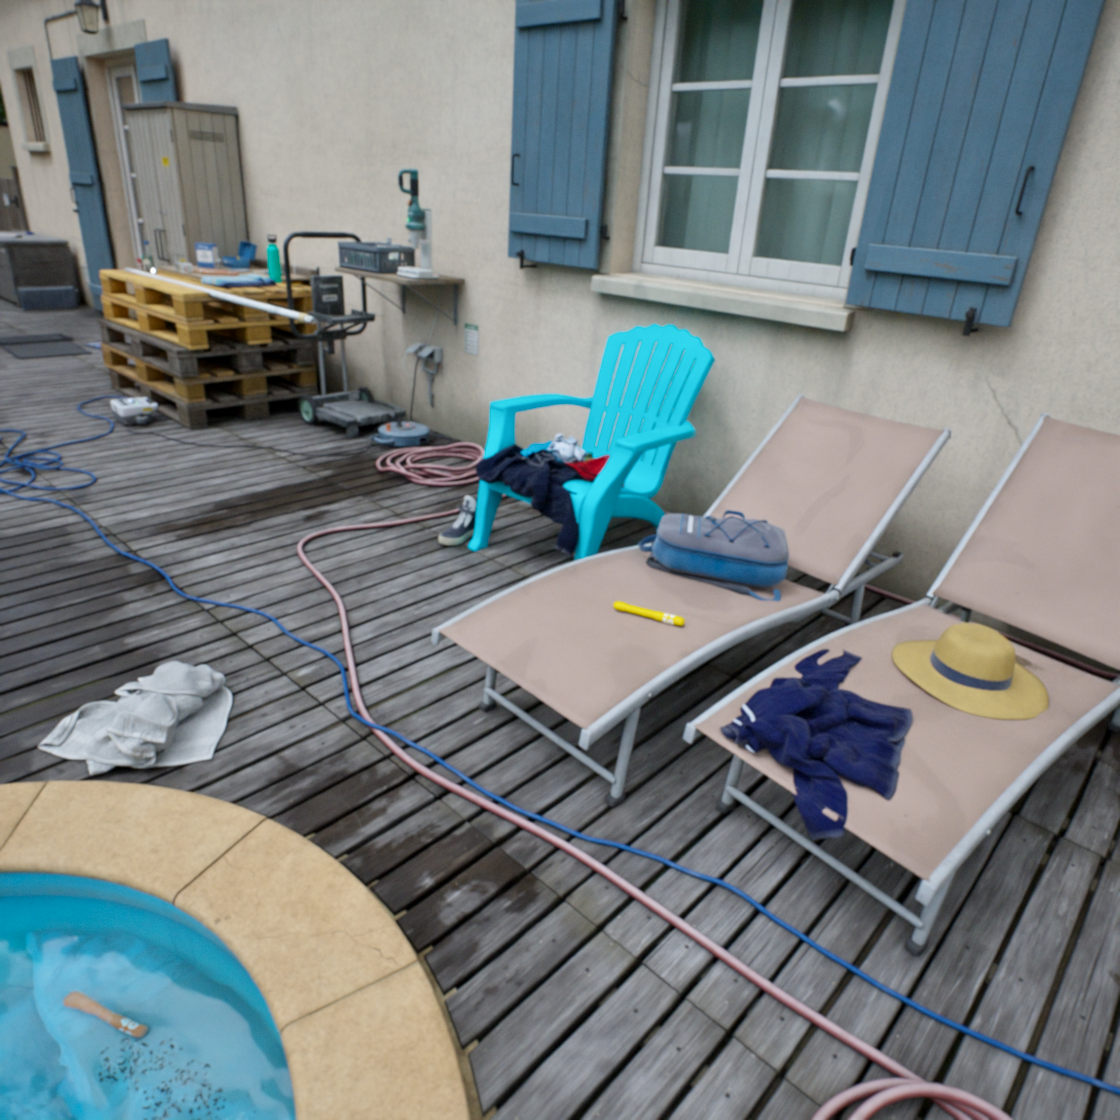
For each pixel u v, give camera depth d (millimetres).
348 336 4968
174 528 3091
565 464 2889
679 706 2205
